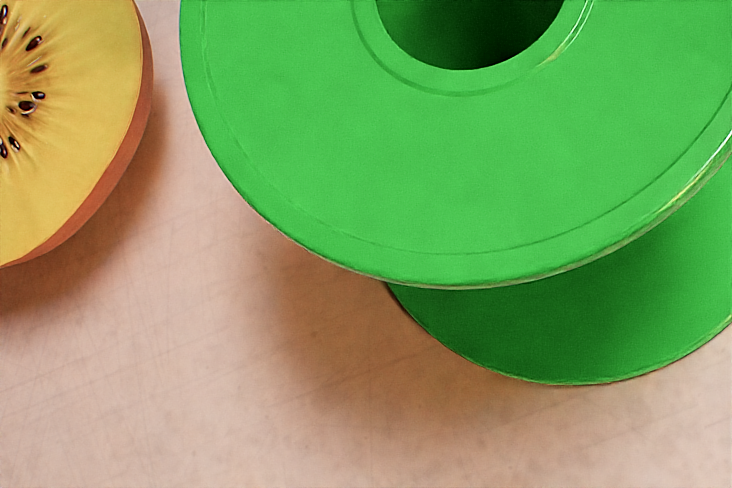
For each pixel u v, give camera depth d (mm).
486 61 190
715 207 202
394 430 214
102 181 208
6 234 208
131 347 229
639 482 203
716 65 138
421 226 144
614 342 203
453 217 144
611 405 205
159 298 229
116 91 206
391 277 144
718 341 202
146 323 229
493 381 211
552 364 205
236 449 221
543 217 141
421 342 215
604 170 140
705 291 200
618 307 204
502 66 145
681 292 201
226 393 223
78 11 207
